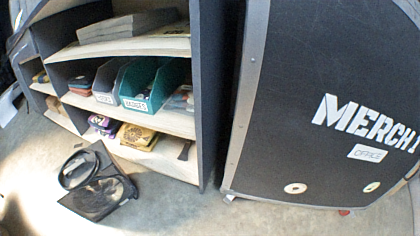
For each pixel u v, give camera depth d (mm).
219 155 887
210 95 422
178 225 601
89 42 476
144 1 717
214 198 699
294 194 446
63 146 911
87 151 517
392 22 71
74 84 604
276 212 619
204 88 350
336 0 116
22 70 702
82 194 476
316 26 157
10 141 887
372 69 145
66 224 511
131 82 546
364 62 148
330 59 178
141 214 630
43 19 377
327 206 446
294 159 341
